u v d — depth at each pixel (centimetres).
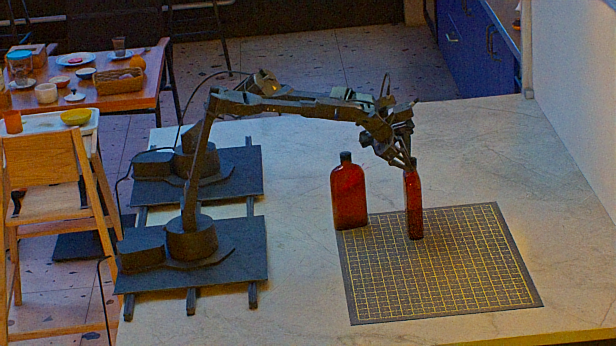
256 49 808.6
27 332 467.5
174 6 807.1
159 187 380.0
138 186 382.0
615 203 336.3
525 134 401.4
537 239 334.8
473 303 306.4
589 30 346.2
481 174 376.0
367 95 350.4
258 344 297.6
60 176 459.2
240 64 783.5
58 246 563.7
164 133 428.2
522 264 322.4
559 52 385.2
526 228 341.2
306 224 354.6
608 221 341.0
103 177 491.5
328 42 809.6
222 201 373.5
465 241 336.7
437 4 735.4
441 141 401.8
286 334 300.7
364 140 341.8
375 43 799.7
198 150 326.0
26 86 531.6
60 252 558.0
